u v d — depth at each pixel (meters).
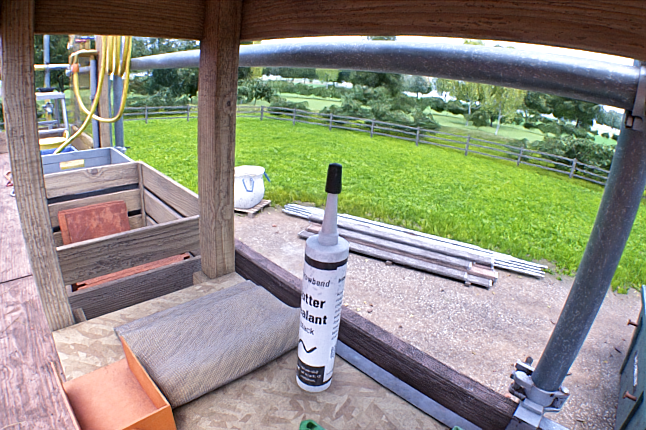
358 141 20.444
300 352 0.436
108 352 0.456
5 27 0.317
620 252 0.363
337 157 15.547
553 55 0.334
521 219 9.881
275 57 0.634
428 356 0.577
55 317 0.470
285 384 0.456
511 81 0.372
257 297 0.634
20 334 0.696
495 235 8.476
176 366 0.422
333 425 0.398
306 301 0.405
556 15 0.257
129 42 1.177
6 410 0.498
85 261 0.604
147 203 1.202
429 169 15.020
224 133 0.614
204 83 0.597
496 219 9.687
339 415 0.413
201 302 0.602
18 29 0.329
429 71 0.442
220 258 0.691
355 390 0.456
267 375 0.468
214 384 0.419
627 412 2.615
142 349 0.468
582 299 0.396
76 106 2.261
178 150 14.348
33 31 0.345
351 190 10.913
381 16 0.382
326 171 12.937
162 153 13.699
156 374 0.408
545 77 0.339
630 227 0.352
